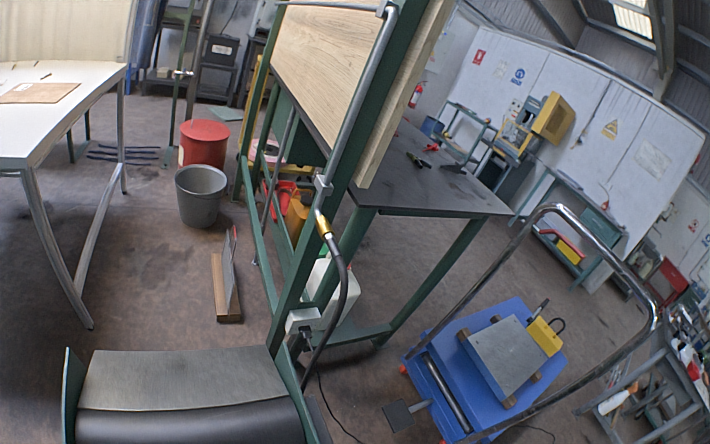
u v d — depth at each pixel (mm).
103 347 716
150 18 1147
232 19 2761
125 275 988
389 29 346
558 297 2192
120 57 928
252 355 482
